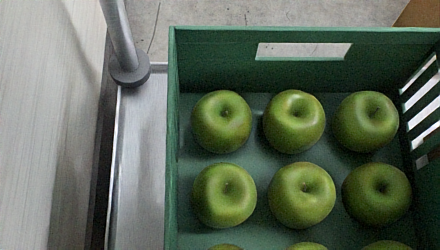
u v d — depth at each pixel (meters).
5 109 0.345
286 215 0.498
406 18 0.803
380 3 0.879
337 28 0.469
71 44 0.520
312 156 0.575
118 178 0.572
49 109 0.447
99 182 0.641
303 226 0.507
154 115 0.608
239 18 0.852
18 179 0.372
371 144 0.533
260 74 0.555
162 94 0.620
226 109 0.533
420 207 0.532
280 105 0.533
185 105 0.593
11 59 0.355
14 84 0.361
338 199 0.556
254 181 0.560
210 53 0.506
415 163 0.551
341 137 0.556
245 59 0.521
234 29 0.464
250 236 0.535
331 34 0.475
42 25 0.424
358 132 0.529
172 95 0.433
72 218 0.534
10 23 0.352
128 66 0.573
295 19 0.857
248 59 0.521
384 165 0.511
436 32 0.475
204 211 0.489
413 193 0.548
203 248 0.527
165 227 0.387
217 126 0.517
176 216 0.500
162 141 0.595
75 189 0.545
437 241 0.494
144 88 0.622
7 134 0.349
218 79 0.565
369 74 0.561
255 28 0.465
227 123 0.520
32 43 0.399
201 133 0.526
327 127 0.591
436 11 0.742
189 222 0.538
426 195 0.517
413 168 0.549
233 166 0.503
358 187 0.503
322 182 0.498
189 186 0.554
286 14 0.860
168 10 0.851
